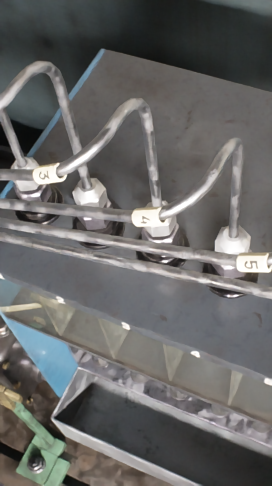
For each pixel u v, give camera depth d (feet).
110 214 0.978
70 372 2.498
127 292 1.419
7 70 4.199
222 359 1.317
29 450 2.815
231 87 1.705
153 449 2.612
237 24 3.025
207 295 1.396
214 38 3.169
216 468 2.546
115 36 3.474
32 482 2.784
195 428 2.640
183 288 1.410
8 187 1.603
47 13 3.550
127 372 2.454
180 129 1.645
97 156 1.626
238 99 1.680
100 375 2.458
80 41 3.636
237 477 2.518
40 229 1.211
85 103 1.725
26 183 1.426
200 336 1.348
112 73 1.775
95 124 1.682
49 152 1.648
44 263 1.478
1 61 4.141
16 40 3.883
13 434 2.906
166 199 1.537
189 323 1.366
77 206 1.036
